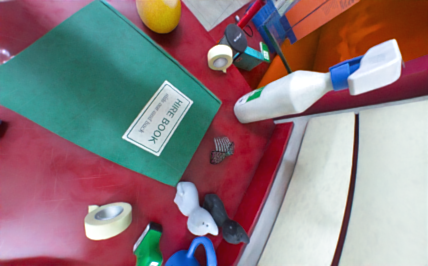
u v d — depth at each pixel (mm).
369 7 339
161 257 131
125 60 153
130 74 157
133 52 158
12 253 100
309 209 174
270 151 325
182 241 211
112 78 146
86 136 131
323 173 191
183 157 197
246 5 681
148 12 148
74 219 132
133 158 158
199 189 233
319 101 266
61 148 129
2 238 97
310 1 212
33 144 114
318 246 137
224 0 1373
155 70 175
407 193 103
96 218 128
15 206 102
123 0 164
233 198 280
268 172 287
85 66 129
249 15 487
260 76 724
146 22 162
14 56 104
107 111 143
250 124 315
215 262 154
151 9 145
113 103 147
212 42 255
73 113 124
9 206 100
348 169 165
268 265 163
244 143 302
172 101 188
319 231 147
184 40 220
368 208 122
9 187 101
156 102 175
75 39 122
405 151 121
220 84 265
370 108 200
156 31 179
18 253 102
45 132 121
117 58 148
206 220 127
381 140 149
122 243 160
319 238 142
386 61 84
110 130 145
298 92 156
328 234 137
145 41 167
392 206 106
